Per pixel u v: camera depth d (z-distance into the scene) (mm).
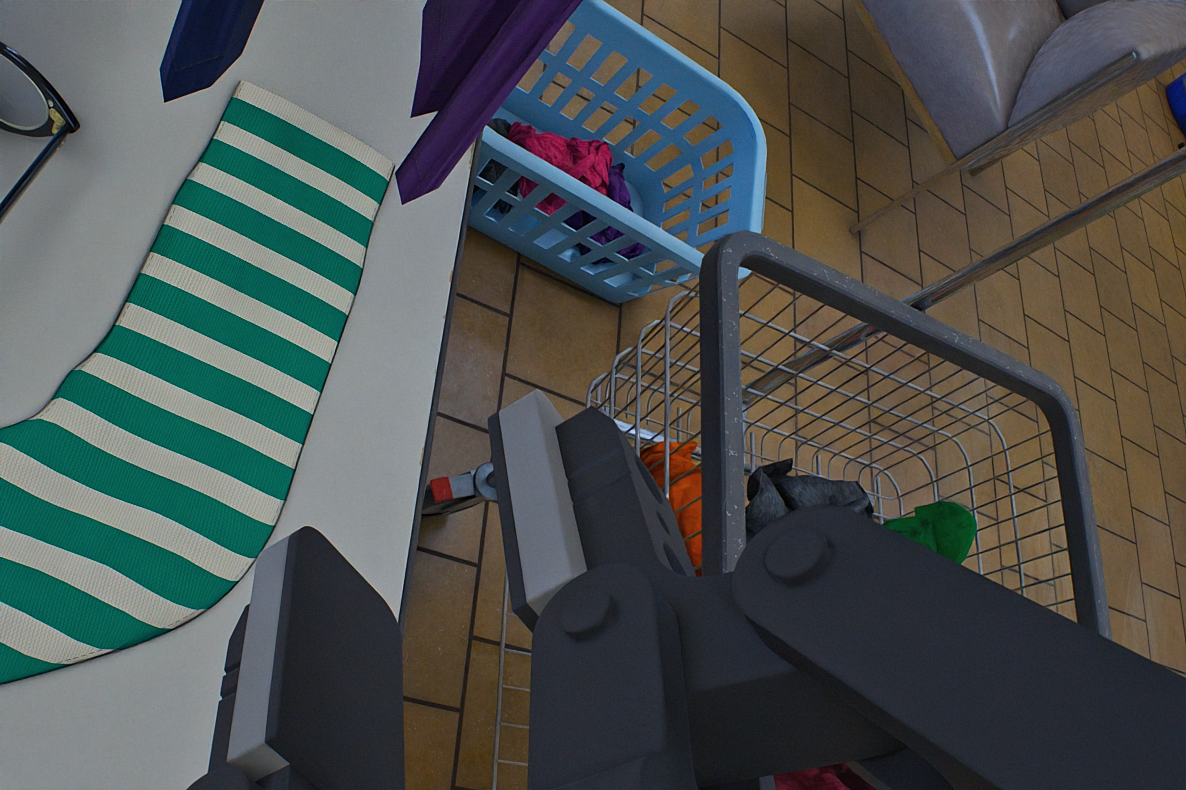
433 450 1533
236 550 403
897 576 78
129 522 381
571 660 89
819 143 2370
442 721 1397
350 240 480
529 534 107
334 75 511
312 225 470
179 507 394
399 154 518
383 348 476
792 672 84
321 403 449
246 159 462
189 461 403
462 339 1628
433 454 1530
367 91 519
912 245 2448
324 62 510
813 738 89
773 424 1961
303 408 440
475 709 1431
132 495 385
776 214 2184
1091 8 2074
